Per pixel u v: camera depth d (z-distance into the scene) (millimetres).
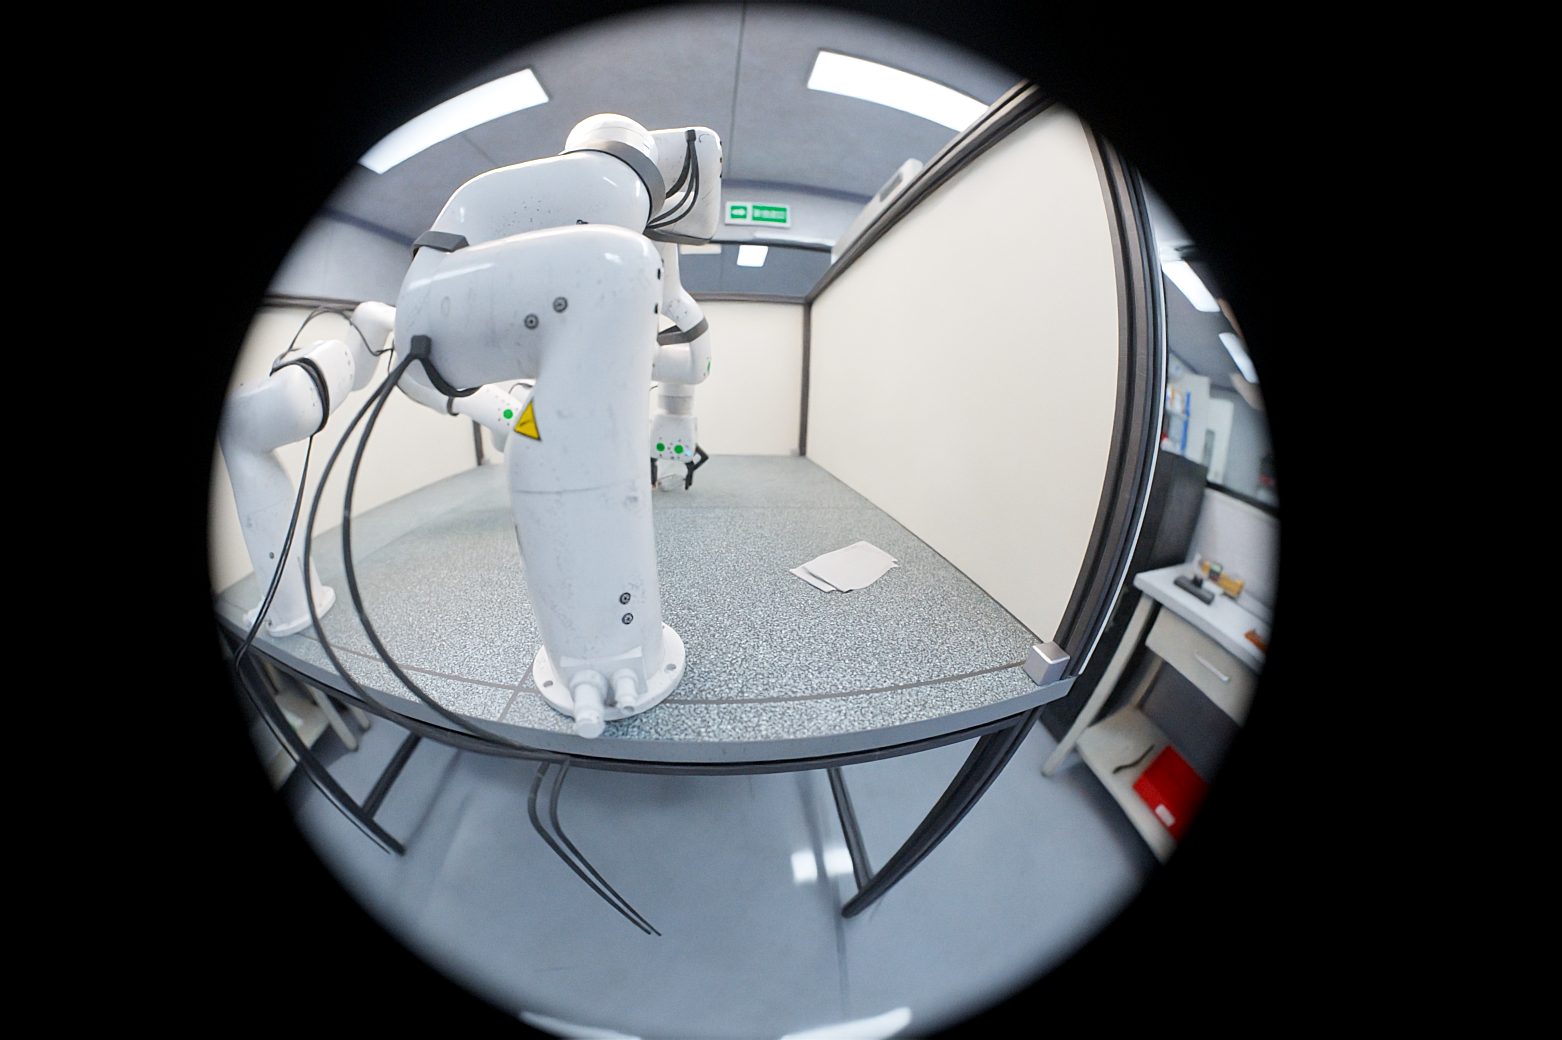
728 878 686
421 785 739
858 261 697
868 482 771
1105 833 526
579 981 348
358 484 648
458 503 728
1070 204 157
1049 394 266
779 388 1280
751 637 317
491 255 126
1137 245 102
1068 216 167
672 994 362
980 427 388
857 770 1023
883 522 629
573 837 747
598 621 208
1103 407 203
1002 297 301
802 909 594
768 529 582
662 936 512
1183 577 518
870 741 221
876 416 710
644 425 204
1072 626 228
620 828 805
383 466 746
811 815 876
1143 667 839
